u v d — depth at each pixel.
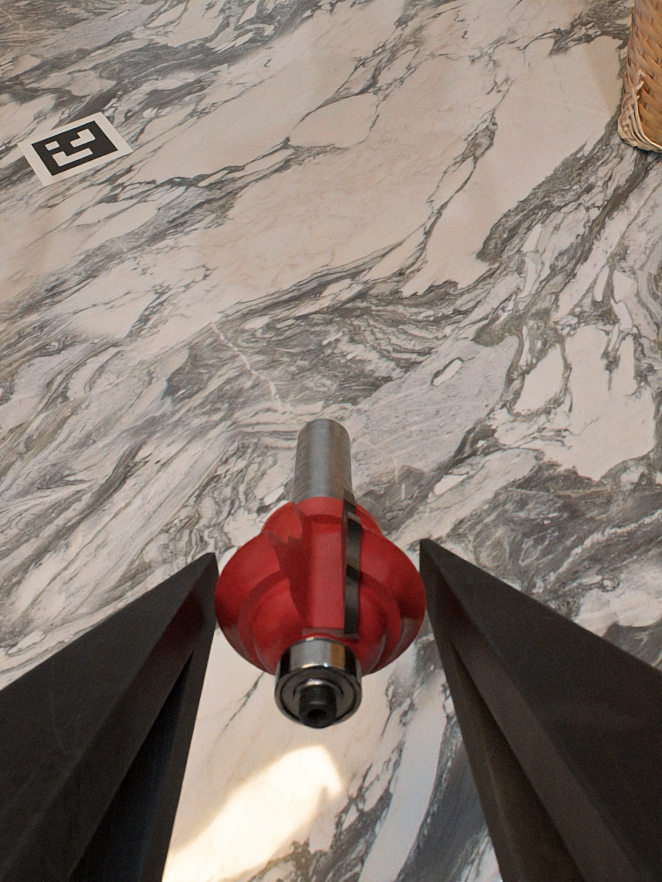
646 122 0.351
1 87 0.456
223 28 0.479
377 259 0.331
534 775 0.075
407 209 0.350
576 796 0.064
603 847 0.059
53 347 0.314
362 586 0.110
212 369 0.298
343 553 0.117
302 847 0.193
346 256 0.334
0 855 0.058
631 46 0.358
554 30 0.442
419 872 0.188
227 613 0.117
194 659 0.110
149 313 0.322
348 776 0.203
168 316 0.319
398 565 0.113
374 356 0.295
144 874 0.088
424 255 0.330
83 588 0.244
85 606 0.240
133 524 0.257
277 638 0.107
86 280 0.338
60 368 0.306
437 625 0.116
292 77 0.434
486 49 0.435
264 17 0.484
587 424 0.267
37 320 0.325
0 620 0.239
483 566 0.237
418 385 0.285
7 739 0.073
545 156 0.367
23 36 0.496
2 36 0.499
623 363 0.283
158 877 0.093
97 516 0.260
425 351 0.295
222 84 0.436
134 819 0.092
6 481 0.273
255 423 0.280
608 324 0.296
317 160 0.381
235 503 0.259
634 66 0.353
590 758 0.065
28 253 0.354
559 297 0.307
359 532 0.109
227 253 0.342
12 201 0.381
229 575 0.114
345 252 0.335
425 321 0.305
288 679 0.099
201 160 0.390
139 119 0.420
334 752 0.207
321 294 0.320
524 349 0.291
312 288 0.323
